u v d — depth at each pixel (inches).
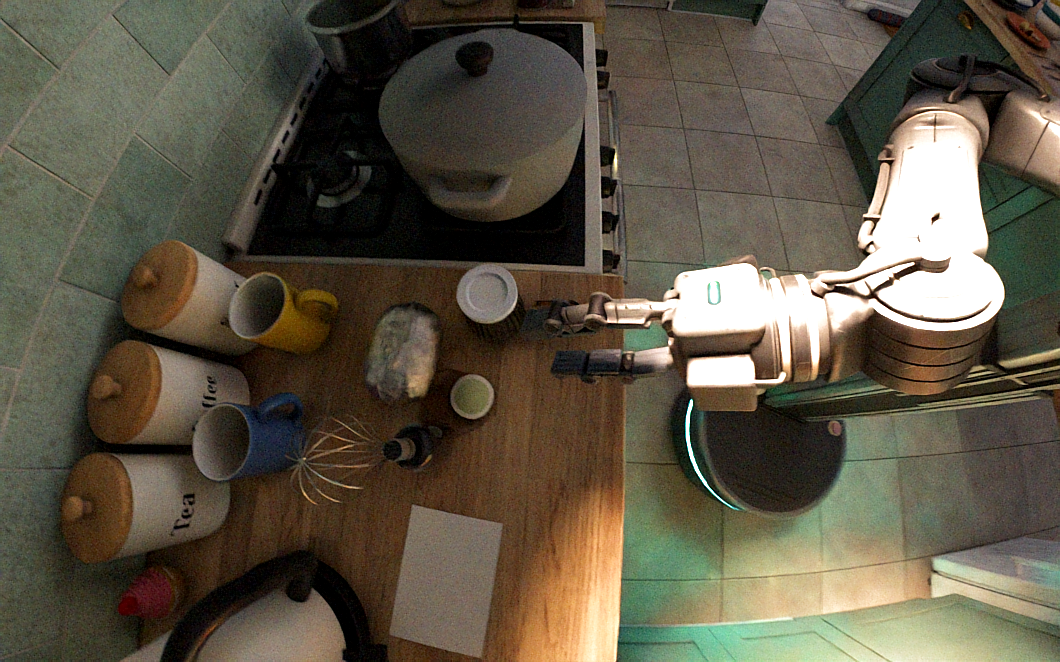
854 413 28.77
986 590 27.62
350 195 20.70
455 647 12.30
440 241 19.26
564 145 14.25
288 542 13.96
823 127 66.02
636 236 58.57
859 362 6.53
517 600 12.93
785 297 6.84
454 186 14.40
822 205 59.17
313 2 23.80
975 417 43.83
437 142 13.34
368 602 13.04
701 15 81.12
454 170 13.33
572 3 25.74
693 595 40.05
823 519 41.76
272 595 10.82
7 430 8.39
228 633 8.39
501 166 13.24
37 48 8.23
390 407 15.96
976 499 39.45
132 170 13.22
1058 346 11.03
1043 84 24.09
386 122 14.25
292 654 9.23
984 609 25.69
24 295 9.18
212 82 16.80
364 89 24.33
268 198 21.25
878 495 41.93
